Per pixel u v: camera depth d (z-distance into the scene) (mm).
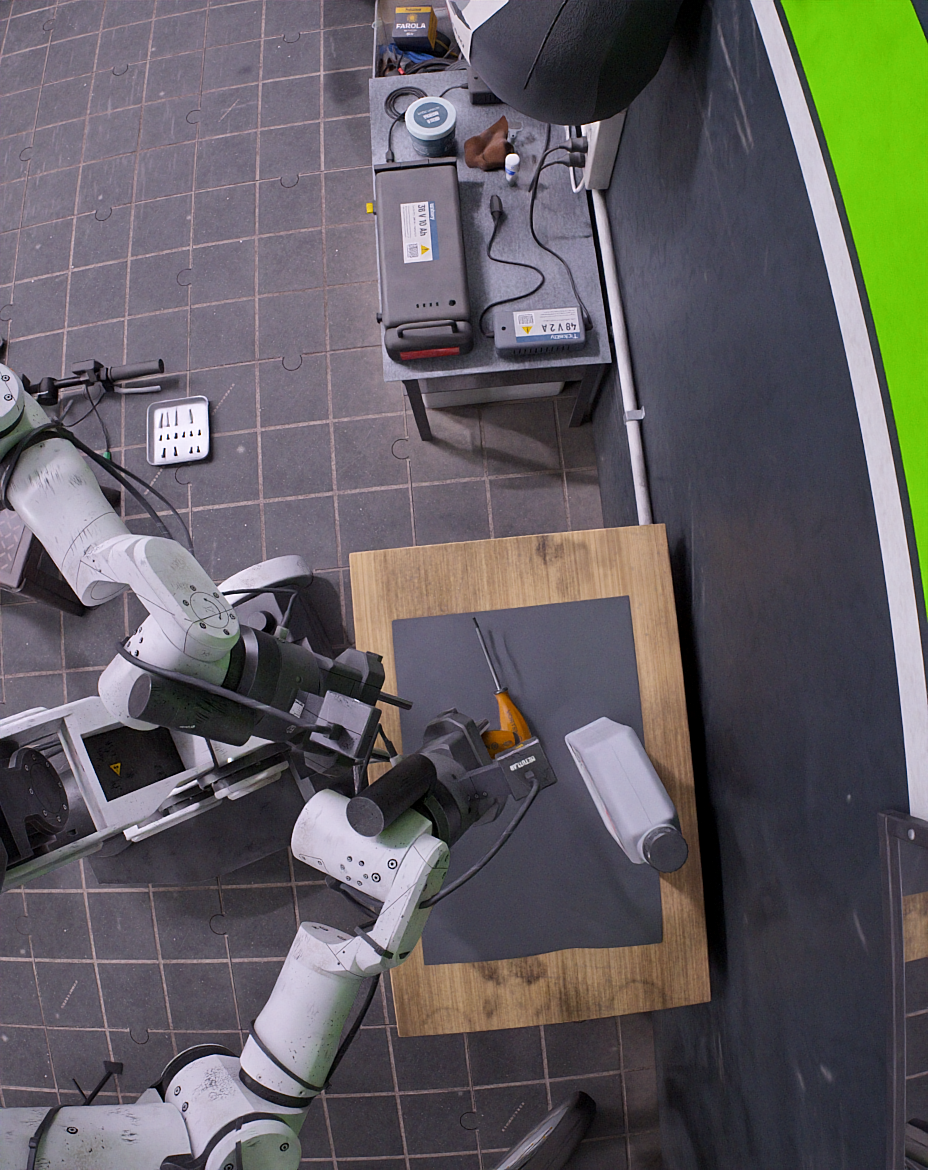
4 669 1595
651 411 1111
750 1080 851
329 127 1748
